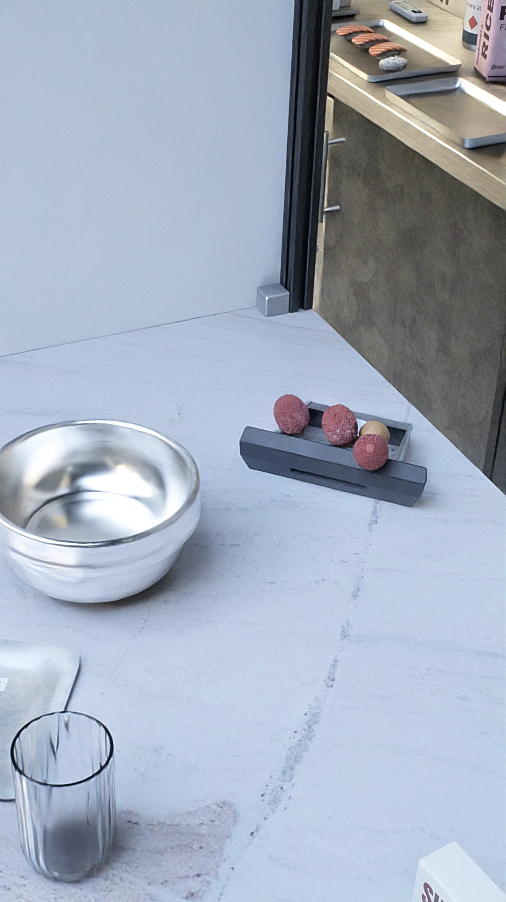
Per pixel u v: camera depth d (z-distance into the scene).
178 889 0.891
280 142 1.456
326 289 2.516
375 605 1.135
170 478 1.166
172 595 1.136
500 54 2.231
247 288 1.541
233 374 1.434
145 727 1.010
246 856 0.915
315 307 2.614
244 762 0.985
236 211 1.479
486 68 2.245
